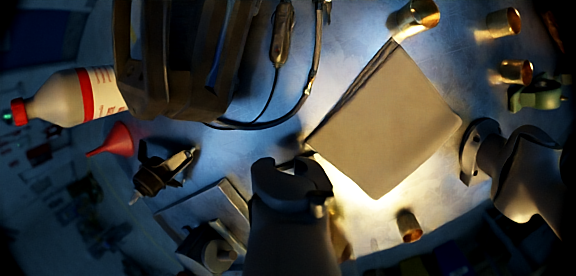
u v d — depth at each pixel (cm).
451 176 20.3
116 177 228.9
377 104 19.6
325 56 19.8
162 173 27.7
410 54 16.7
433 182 21.6
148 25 7.3
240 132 26.6
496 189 11.5
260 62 21.9
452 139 18.5
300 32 19.3
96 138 209.3
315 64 19.6
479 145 15.5
